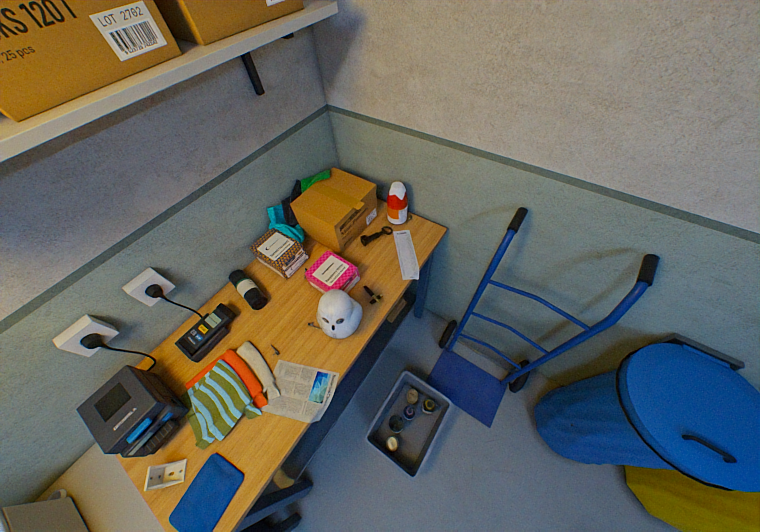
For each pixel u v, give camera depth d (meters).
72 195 0.587
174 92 0.655
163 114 0.656
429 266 1.344
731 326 0.780
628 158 0.639
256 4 0.527
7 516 0.650
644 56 0.513
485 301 1.417
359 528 1.282
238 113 0.802
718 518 0.929
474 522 1.272
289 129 0.975
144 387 0.722
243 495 0.679
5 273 0.556
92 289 0.695
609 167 0.674
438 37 0.685
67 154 0.554
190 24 0.473
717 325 0.801
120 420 0.678
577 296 1.033
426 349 1.747
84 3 0.361
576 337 0.903
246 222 1.001
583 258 0.901
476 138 0.817
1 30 0.318
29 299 0.604
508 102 0.700
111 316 0.761
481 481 1.356
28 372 0.660
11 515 0.657
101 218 0.646
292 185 1.108
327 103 1.062
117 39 0.400
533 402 1.542
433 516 1.292
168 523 0.656
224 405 0.777
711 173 0.575
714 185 0.586
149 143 0.659
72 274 0.648
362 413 1.558
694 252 0.700
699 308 0.796
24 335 0.623
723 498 0.902
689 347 0.876
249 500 0.673
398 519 1.293
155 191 0.715
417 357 1.721
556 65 0.594
